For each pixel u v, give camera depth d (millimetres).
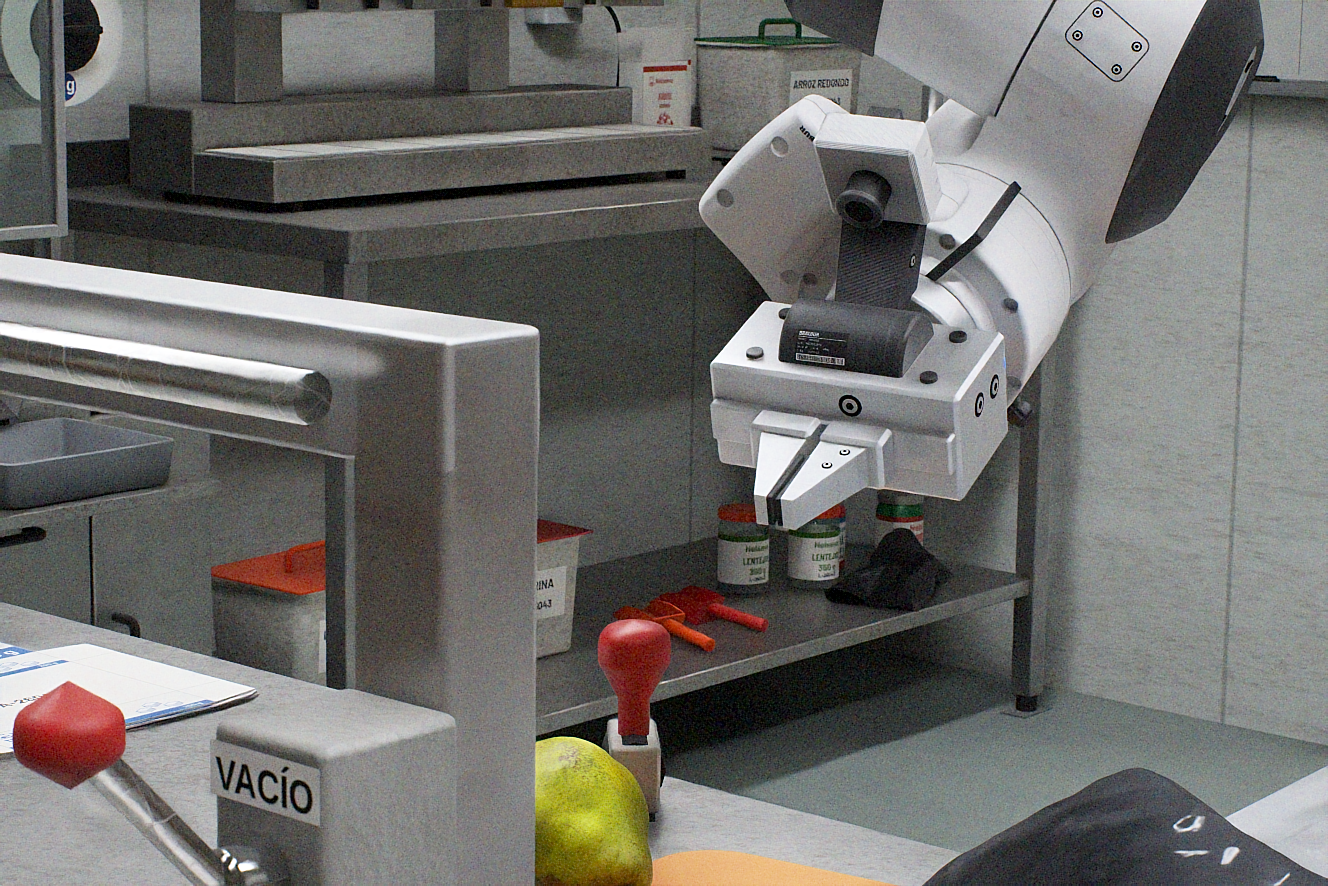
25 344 687
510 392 634
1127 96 1020
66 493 3041
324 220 3499
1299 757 4469
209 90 3768
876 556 4582
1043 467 4621
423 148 3739
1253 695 4612
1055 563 4827
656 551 4819
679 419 4916
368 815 610
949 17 1031
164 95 4004
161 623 3438
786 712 4682
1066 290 1059
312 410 632
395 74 4325
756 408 995
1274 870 974
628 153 4021
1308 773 4385
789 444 974
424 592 631
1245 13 1030
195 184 3640
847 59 4664
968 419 976
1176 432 4645
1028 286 1029
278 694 1485
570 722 3858
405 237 3464
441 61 4078
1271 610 4572
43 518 3007
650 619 4208
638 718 1290
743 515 4492
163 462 3132
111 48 3527
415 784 620
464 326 636
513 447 637
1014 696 4799
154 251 4025
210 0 3745
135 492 3106
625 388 4802
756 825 1281
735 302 4989
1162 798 985
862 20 1048
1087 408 4748
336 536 3505
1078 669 4823
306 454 4286
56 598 3317
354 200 3750
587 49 4631
